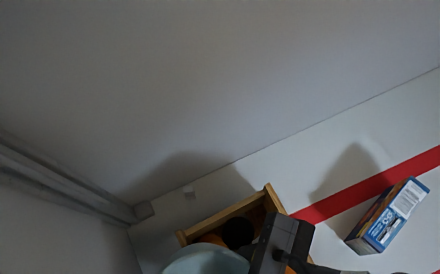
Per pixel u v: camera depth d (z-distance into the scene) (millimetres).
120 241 735
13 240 362
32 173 396
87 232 575
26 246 381
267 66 494
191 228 706
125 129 478
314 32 468
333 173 837
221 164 825
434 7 563
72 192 493
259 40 427
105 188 638
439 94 878
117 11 295
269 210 766
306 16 425
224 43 401
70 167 507
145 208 802
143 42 341
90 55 326
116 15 298
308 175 838
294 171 841
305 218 814
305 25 443
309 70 569
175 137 573
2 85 312
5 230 356
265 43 439
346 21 479
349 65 624
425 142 849
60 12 272
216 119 580
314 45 500
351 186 829
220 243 714
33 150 411
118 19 303
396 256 789
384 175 833
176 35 353
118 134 482
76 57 321
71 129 421
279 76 540
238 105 569
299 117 765
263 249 467
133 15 306
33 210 431
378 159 842
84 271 498
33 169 391
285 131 813
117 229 751
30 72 313
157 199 834
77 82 352
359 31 523
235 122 629
